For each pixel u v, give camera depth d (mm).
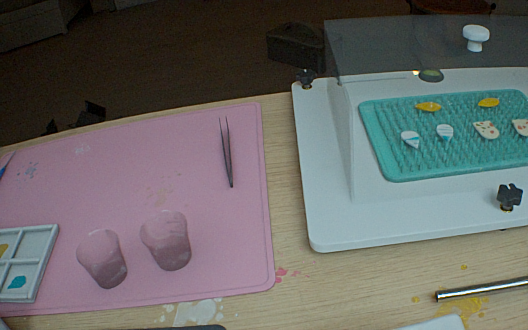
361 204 410
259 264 393
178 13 3036
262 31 2648
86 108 1976
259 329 349
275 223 429
